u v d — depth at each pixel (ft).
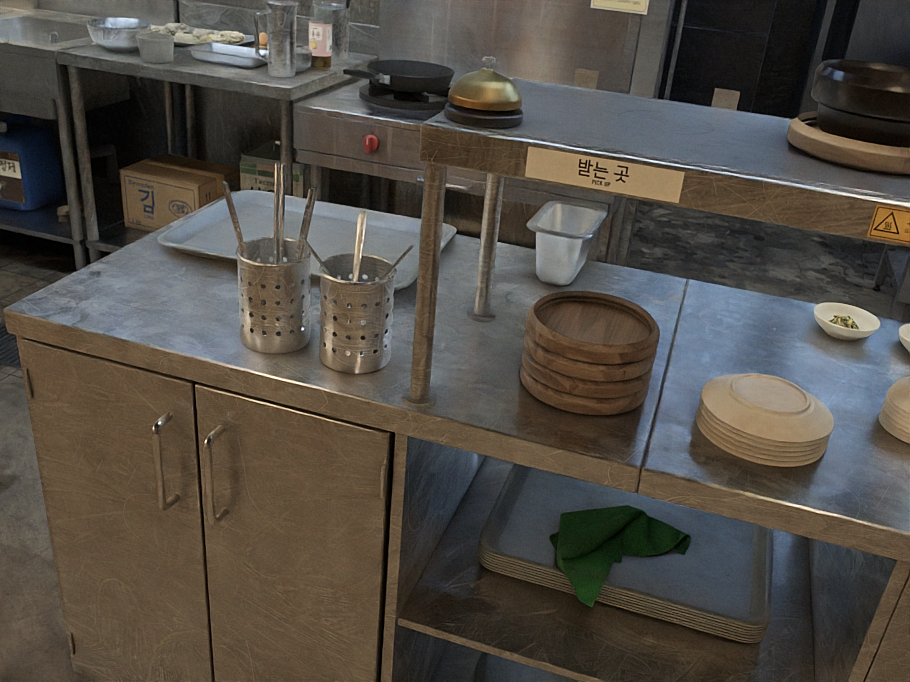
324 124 8.711
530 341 3.657
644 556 4.531
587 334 3.656
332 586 4.126
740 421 3.425
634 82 9.676
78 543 4.586
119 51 9.477
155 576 4.502
